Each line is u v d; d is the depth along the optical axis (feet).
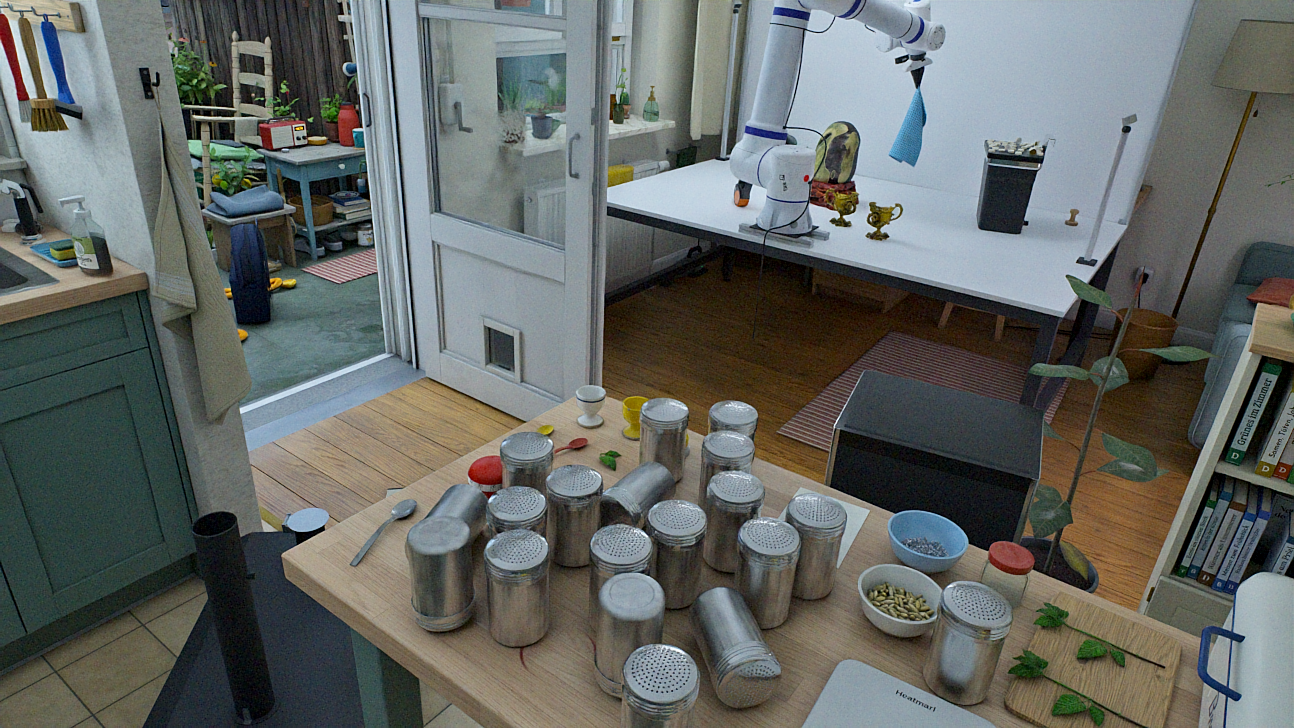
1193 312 13.180
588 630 3.048
